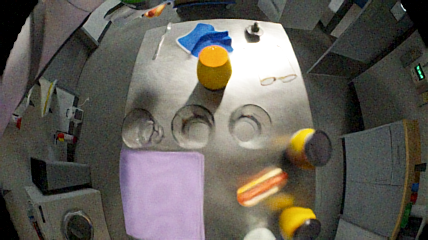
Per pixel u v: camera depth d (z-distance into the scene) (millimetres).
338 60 953
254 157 325
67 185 735
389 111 659
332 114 1230
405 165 286
